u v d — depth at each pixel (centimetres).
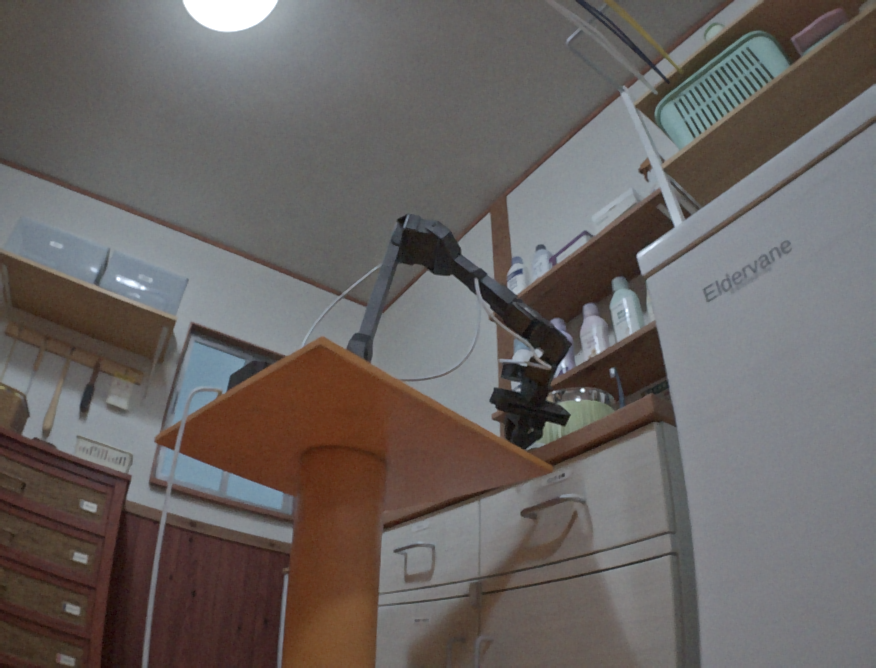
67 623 120.7
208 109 194.1
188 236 256.6
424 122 203.9
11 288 173.5
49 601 120.4
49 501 134.3
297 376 54.4
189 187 231.2
